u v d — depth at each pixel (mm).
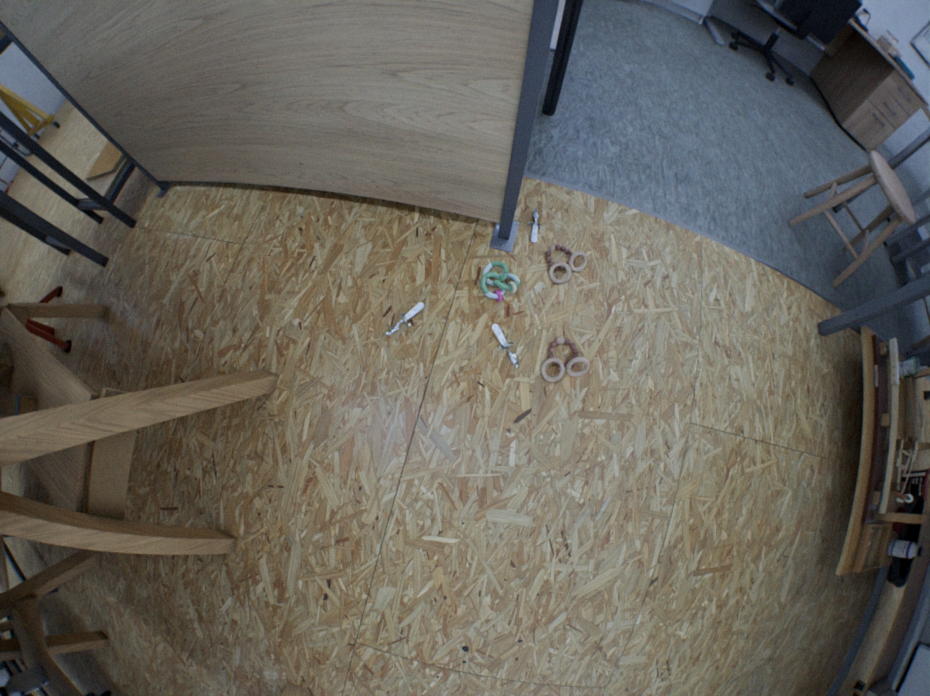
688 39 1166
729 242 860
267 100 521
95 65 317
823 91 1137
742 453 725
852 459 693
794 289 827
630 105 988
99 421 308
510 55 370
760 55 1222
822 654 513
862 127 940
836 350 779
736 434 737
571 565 684
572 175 905
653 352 788
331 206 892
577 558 687
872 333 607
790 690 493
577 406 764
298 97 511
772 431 734
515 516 713
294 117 568
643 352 789
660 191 897
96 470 343
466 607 666
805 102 1125
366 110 531
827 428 724
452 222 871
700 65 1098
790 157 973
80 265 901
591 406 763
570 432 751
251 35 359
